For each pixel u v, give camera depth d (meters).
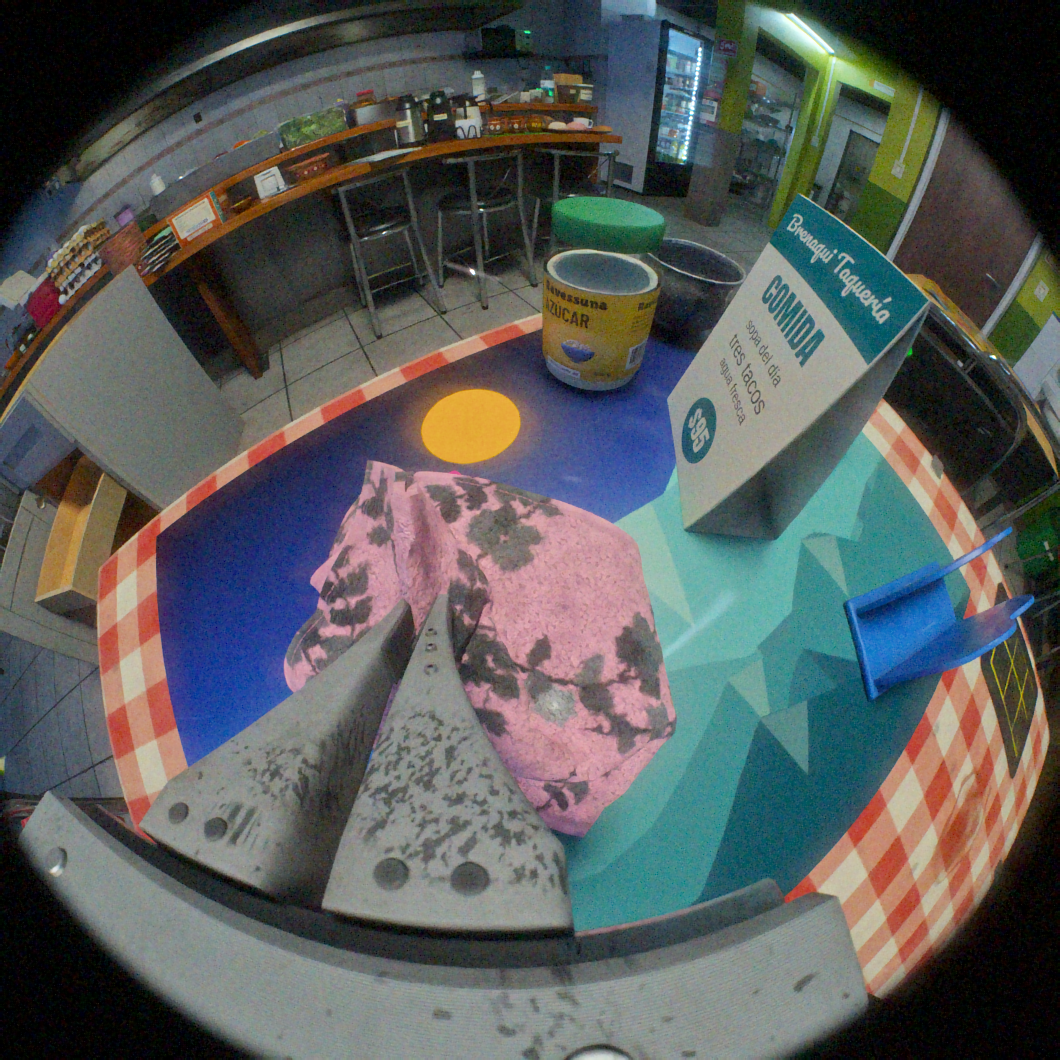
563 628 0.143
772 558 0.186
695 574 0.185
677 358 0.264
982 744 0.100
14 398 0.314
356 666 0.079
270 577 0.189
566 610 0.145
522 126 0.977
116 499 0.620
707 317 0.237
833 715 0.142
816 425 0.136
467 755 0.051
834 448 0.122
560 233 0.156
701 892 0.108
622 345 0.203
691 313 0.237
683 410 0.214
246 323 1.374
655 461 0.218
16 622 0.318
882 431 0.237
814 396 0.104
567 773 0.123
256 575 0.190
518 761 0.119
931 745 0.118
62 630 0.505
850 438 0.109
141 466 0.695
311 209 1.115
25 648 0.742
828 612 0.169
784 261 0.114
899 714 0.133
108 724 0.135
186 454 0.910
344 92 1.419
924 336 0.303
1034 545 0.706
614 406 0.239
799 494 0.159
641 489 0.209
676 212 2.454
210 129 1.023
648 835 0.127
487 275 1.724
